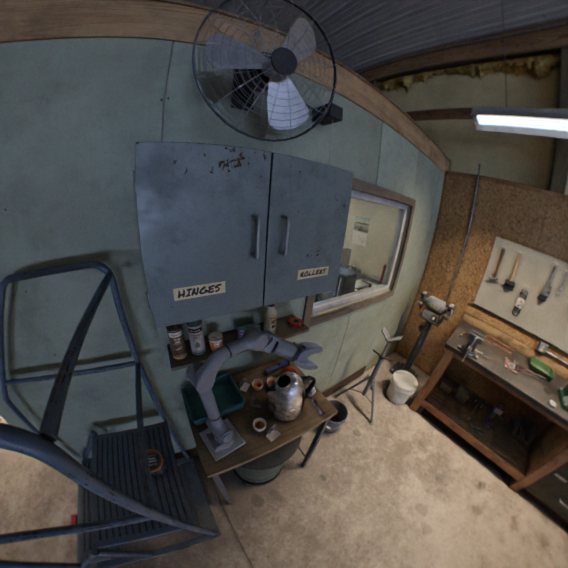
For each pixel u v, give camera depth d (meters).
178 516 0.466
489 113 0.670
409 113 1.896
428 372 2.166
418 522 0.711
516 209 1.109
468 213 1.568
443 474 1.003
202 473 1.144
